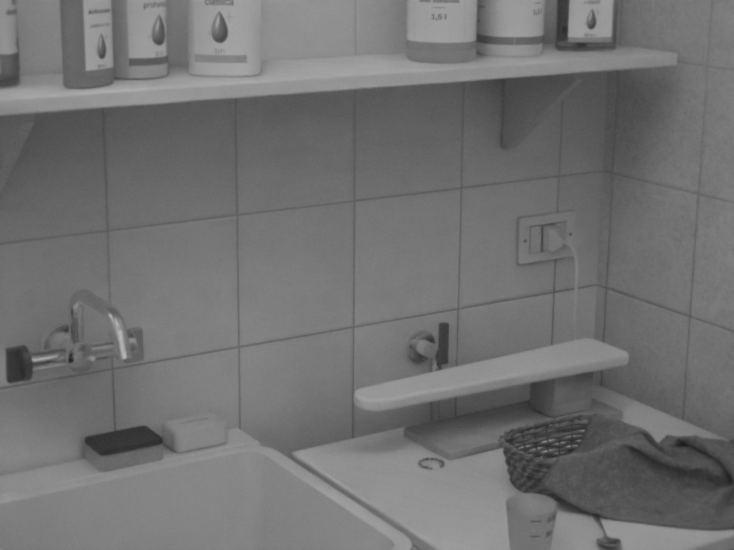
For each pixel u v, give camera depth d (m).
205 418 2.101
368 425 2.317
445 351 2.275
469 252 2.349
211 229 2.087
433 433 2.196
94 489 1.965
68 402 2.026
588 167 2.446
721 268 2.260
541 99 2.235
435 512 1.951
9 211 1.919
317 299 2.211
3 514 1.900
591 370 2.255
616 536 1.883
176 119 2.019
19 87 1.769
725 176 2.228
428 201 2.283
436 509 1.960
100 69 1.769
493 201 2.353
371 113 2.189
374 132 2.200
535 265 2.431
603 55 2.178
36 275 1.959
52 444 2.027
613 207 2.453
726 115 2.210
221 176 2.076
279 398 2.214
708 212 2.268
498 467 2.106
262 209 2.125
